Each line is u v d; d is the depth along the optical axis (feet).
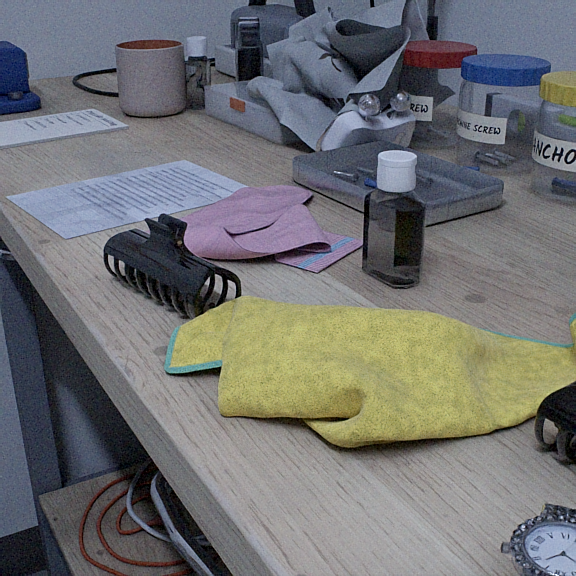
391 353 1.295
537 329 1.588
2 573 4.897
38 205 2.243
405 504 1.125
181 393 1.382
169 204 2.244
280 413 1.266
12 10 3.791
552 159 2.220
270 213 2.161
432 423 1.215
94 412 4.821
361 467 1.200
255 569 1.072
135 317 1.637
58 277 1.814
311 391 1.227
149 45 3.278
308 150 2.741
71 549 4.059
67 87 3.731
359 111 2.480
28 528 4.885
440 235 2.038
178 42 3.221
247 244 1.961
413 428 1.198
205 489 1.183
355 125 2.474
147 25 4.138
